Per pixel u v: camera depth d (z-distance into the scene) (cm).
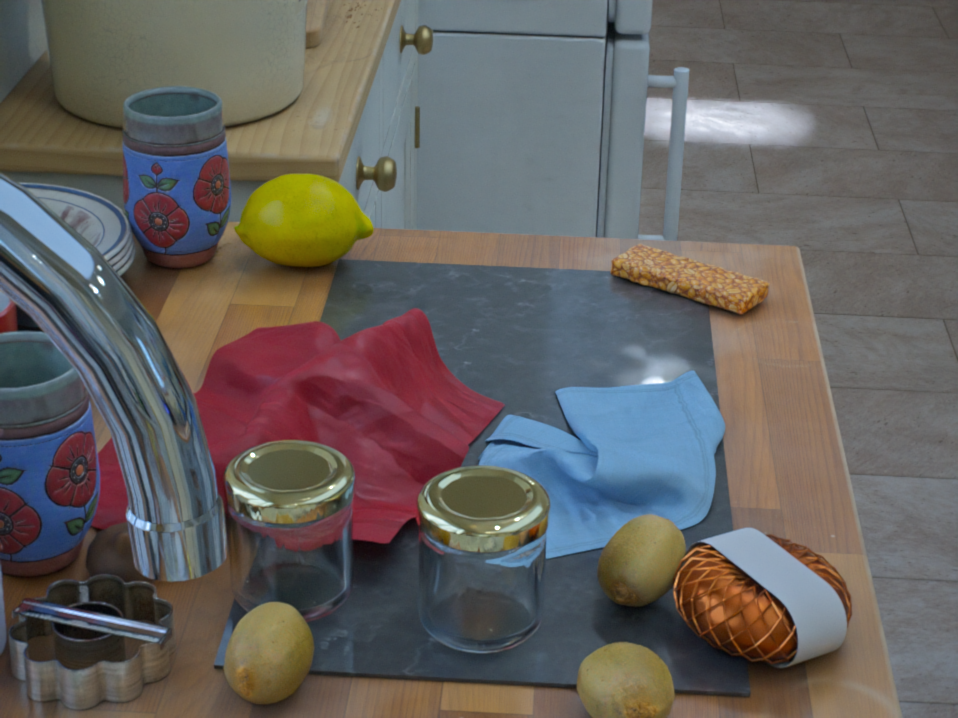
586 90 282.0
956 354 343.3
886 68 489.4
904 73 486.0
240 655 99.1
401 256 154.4
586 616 109.1
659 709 97.6
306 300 146.6
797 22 523.6
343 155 174.7
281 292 147.8
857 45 506.3
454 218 292.2
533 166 287.7
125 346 54.9
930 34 516.8
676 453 122.5
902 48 504.9
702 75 480.5
